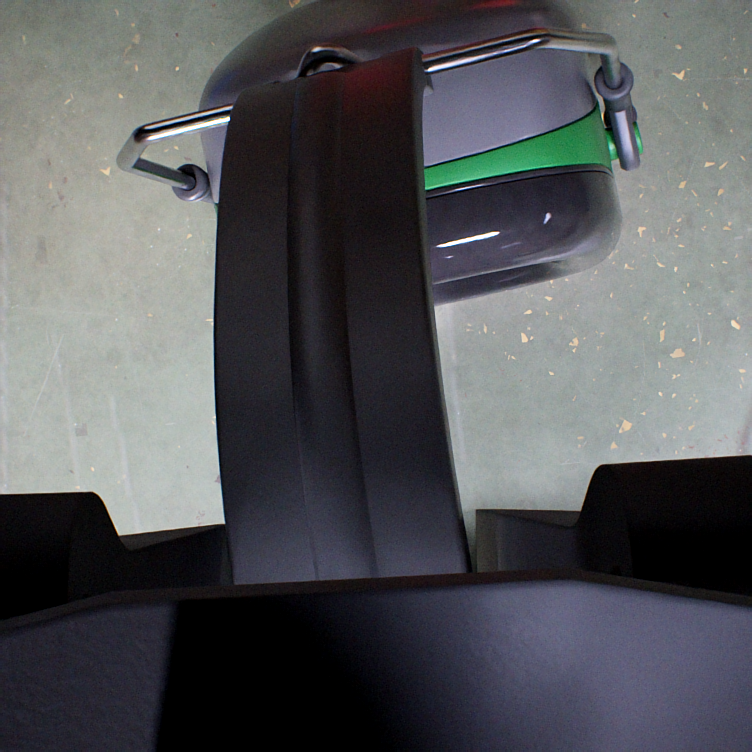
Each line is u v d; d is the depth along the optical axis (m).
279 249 0.219
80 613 0.093
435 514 0.195
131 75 0.415
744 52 0.387
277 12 0.407
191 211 0.413
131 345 0.417
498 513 0.194
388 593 0.094
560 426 0.398
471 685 0.094
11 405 0.423
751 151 0.388
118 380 0.418
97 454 0.420
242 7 0.409
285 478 0.200
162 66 0.413
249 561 0.198
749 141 0.388
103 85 0.416
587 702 0.095
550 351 0.398
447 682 0.094
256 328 0.211
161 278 0.415
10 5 0.420
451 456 0.198
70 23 0.417
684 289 0.392
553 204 0.295
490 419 0.401
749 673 0.095
